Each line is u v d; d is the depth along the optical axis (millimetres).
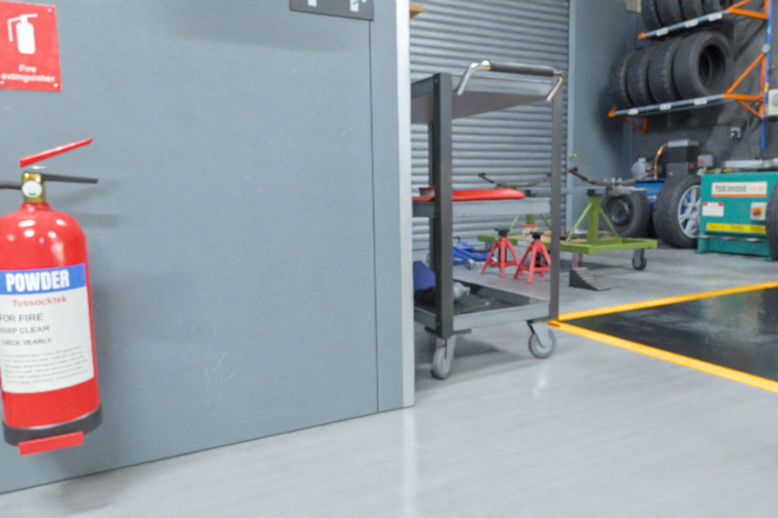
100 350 1122
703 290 2969
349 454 1206
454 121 5236
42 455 1093
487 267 3971
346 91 1304
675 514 965
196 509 1008
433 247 2434
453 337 1680
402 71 1361
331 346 1346
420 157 5113
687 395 1505
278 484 1089
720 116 5332
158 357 1173
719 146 5359
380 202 1369
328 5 1262
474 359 1855
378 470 1135
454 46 5162
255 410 1276
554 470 1122
